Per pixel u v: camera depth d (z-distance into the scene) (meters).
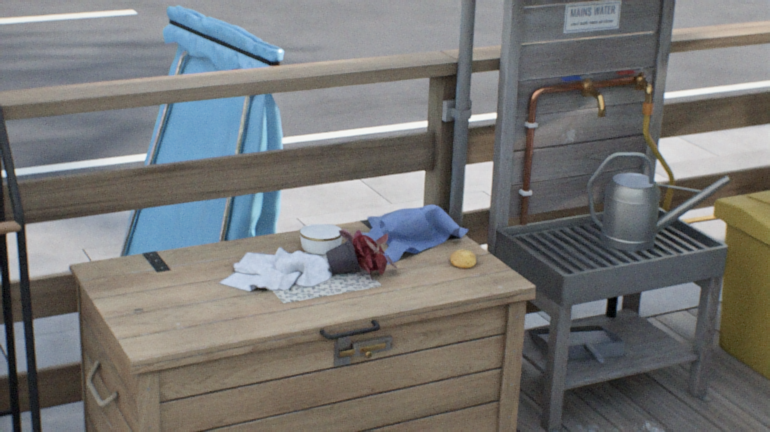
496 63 3.897
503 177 3.995
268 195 4.035
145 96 3.441
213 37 4.130
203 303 3.301
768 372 4.280
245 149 4.007
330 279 3.462
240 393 3.208
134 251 4.450
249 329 3.176
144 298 3.316
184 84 3.514
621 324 4.299
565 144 4.090
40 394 3.663
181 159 4.274
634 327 4.282
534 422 3.986
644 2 4.023
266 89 3.590
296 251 3.629
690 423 4.012
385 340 3.333
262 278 3.412
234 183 3.706
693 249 4.006
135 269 3.479
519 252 3.938
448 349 3.453
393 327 3.347
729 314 4.408
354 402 3.374
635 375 4.287
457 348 3.465
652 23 4.065
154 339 3.110
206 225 4.134
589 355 4.065
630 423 4.001
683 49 4.198
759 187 4.640
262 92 3.587
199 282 3.426
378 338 3.328
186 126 4.266
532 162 4.043
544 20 3.882
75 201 3.512
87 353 3.537
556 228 4.131
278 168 3.753
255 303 3.312
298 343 3.234
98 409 3.504
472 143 4.024
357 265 3.460
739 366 4.372
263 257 3.577
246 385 3.214
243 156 3.690
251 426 3.256
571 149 4.094
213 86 3.517
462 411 3.549
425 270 3.540
